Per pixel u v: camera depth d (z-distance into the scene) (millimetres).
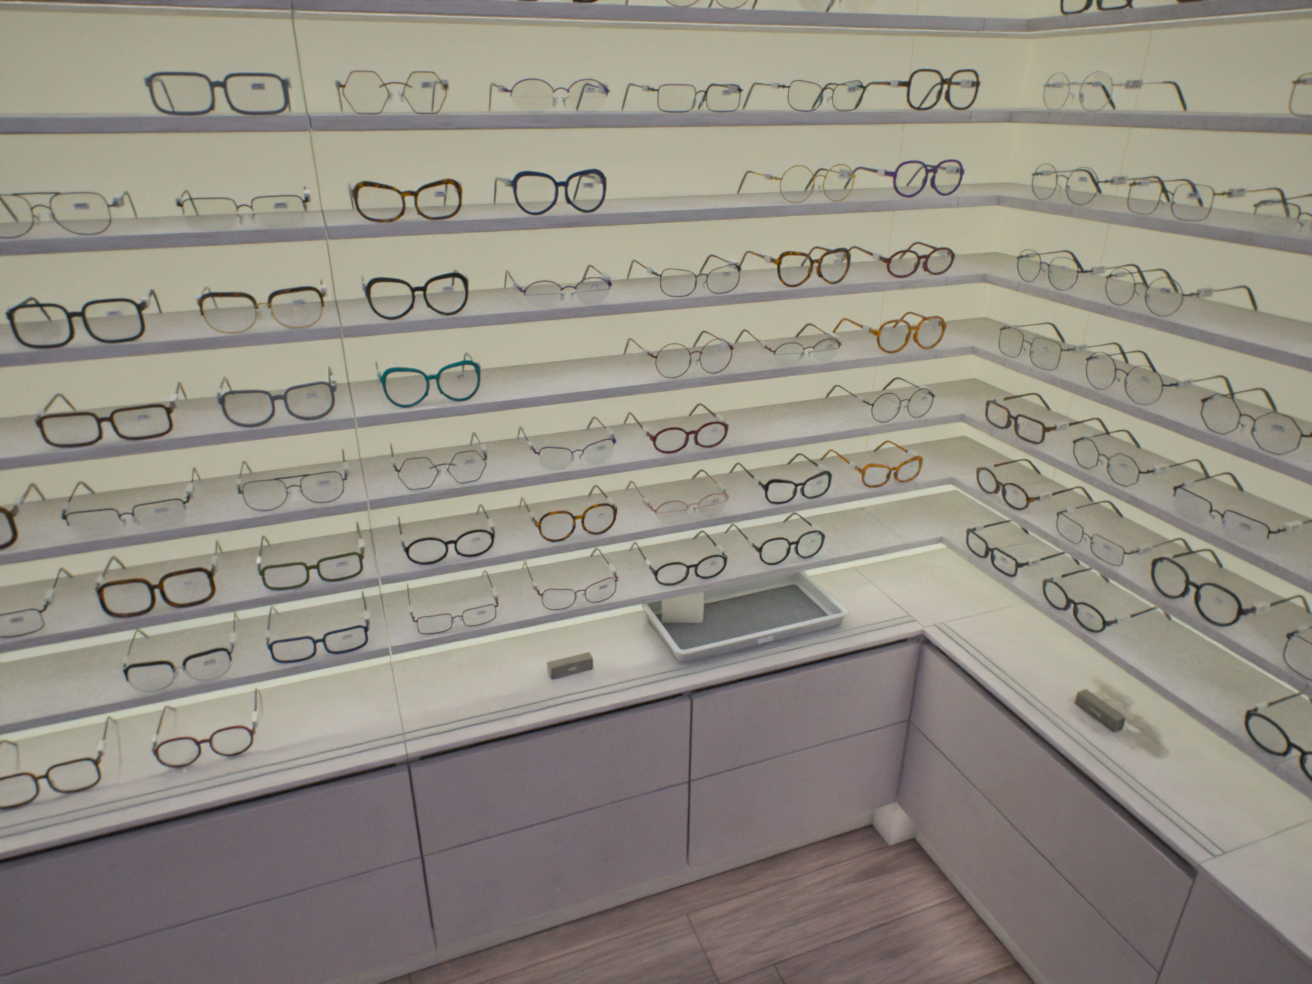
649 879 1567
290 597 1187
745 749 1523
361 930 1371
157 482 1217
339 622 1331
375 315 1122
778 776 1582
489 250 1254
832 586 1691
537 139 1217
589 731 1377
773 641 1517
